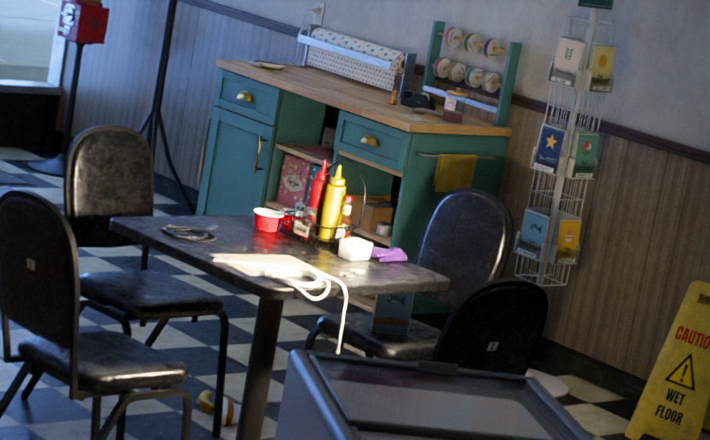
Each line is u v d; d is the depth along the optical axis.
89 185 6.063
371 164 7.767
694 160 7.272
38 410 6.073
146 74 9.878
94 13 9.705
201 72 9.534
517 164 7.951
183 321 7.449
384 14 8.547
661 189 7.391
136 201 6.212
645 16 7.446
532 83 7.889
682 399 6.882
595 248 7.641
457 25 8.208
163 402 6.391
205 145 8.586
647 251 7.445
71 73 10.388
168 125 9.741
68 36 9.724
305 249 5.644
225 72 8.430
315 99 7.962
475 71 8.036
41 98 10.395
